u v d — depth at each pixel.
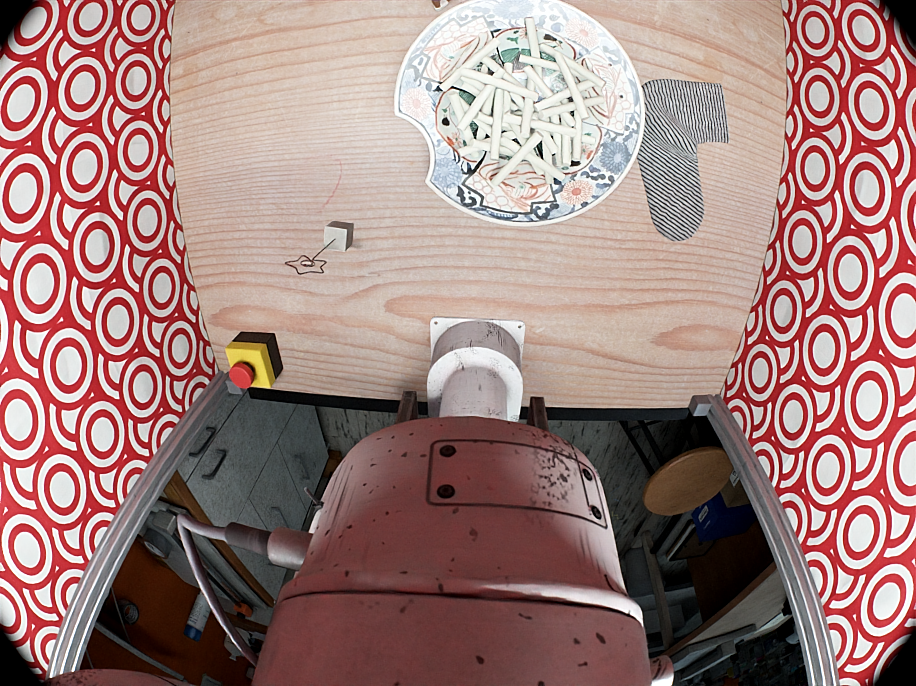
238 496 1.011
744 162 0.404
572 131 0.368
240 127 0.428
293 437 1.429
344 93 0.409
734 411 0.540
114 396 0.373
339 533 0.073
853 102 0.210
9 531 0.147
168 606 1.104
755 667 2.163
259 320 0.577
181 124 0.419
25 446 0.208
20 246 0.201
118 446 0.372
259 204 0.484
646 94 0.378
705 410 0.580
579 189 0.411
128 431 0.395
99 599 0.241
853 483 0.249
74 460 0.286
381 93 0.409
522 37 0.339
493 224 0.486
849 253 0.283
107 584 0.265
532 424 0.120
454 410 0.429
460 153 0.383
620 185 0.446
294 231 0.503
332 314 0.564
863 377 0.261
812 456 0.336
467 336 0.511
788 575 0.296
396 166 0.455
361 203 0.481
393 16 0.357
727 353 0.554
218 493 0.910
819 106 0.276
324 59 0.385
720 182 0.425
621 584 0.067
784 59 0.308
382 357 0.596
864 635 0.127
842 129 0.247
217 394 0.588
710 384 0.586
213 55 0.370
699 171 0.422
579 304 0.532
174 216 0.477
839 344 0.308
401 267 0.522
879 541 0.176
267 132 0.433
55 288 0.265
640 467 1.846
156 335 0.463
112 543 0.302
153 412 0.453
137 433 0.414
